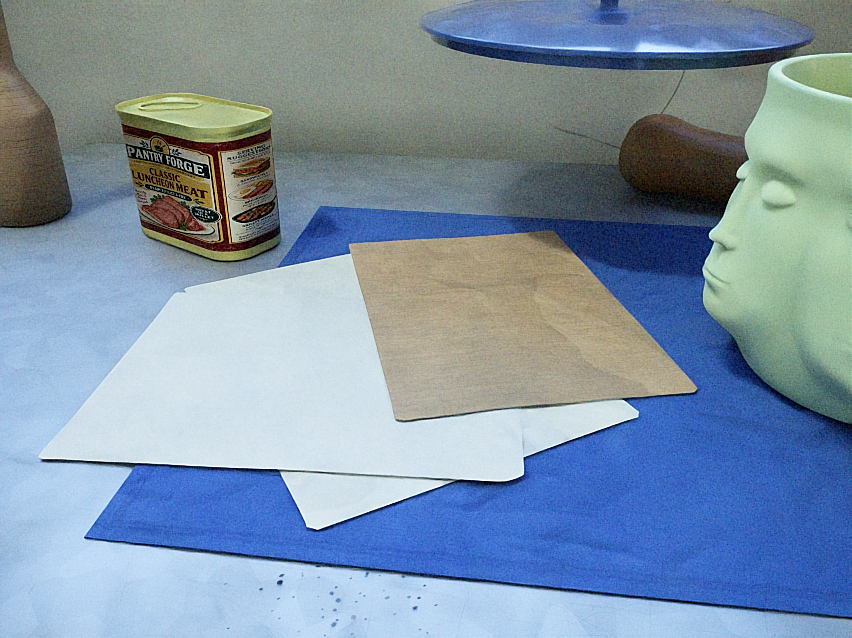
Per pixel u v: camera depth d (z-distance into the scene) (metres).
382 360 0.341
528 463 0.283
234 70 0.648
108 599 0.228
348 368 0.337
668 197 0.552
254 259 0.450
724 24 0.363
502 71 0.619
